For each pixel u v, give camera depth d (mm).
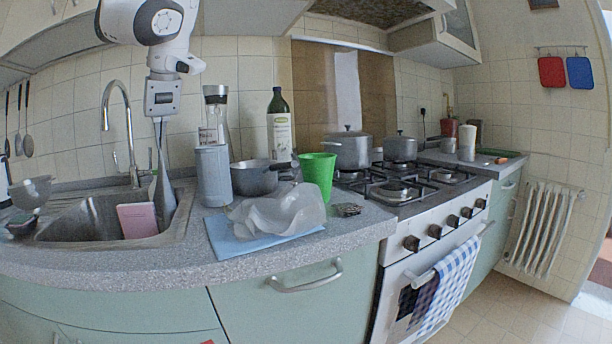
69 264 174
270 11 604
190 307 288
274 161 617
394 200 546
